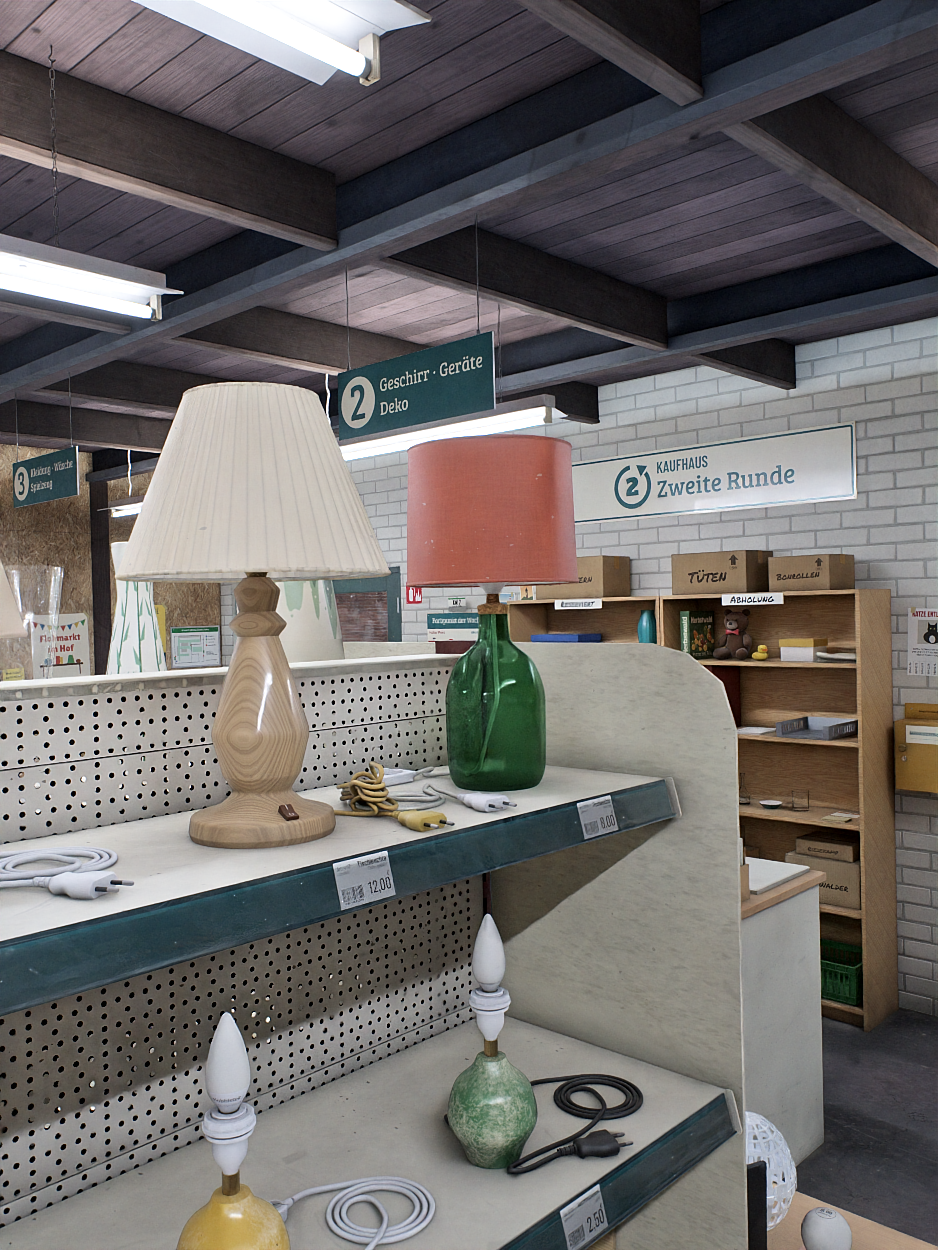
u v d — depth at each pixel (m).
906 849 4.635
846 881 4.534
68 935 0.687
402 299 4.061
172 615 8.052
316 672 1.218
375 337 4.539
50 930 0.680
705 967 1.203
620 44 1.885
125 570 0.891
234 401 0.897
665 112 2.155
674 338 4.105
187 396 0.925
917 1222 3.057
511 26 2.182
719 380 5.217
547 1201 0.964
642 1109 1.136
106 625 7.649
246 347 4.049
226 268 3.374
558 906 1.352
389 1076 1.232
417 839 0.922
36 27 2.144
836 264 3.703
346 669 1.251
